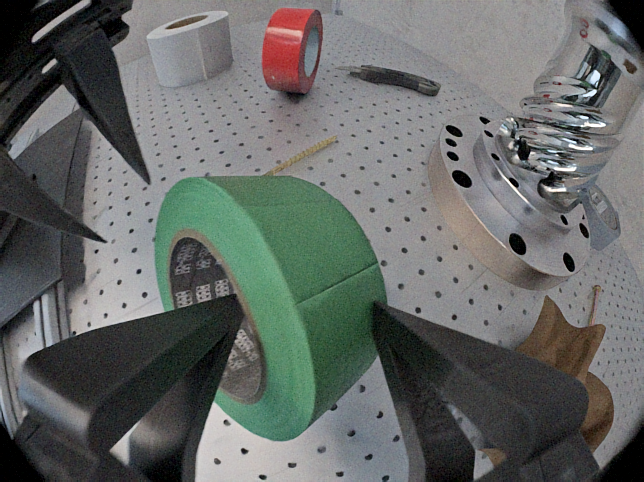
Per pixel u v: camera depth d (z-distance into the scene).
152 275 0.207
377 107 0.352
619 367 0.164
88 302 0.184
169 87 0.372
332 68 0.412
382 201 0.263
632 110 0.084
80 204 0.239
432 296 0.216
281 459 0.144
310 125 0.318
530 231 0.212
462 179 0.249
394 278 0.223
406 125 0.335
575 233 0.219
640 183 0.202
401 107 0.359
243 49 0.457
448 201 0.245
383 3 0.513
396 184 0.276
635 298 0.218
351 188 0.269
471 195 0.226
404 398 0.065
